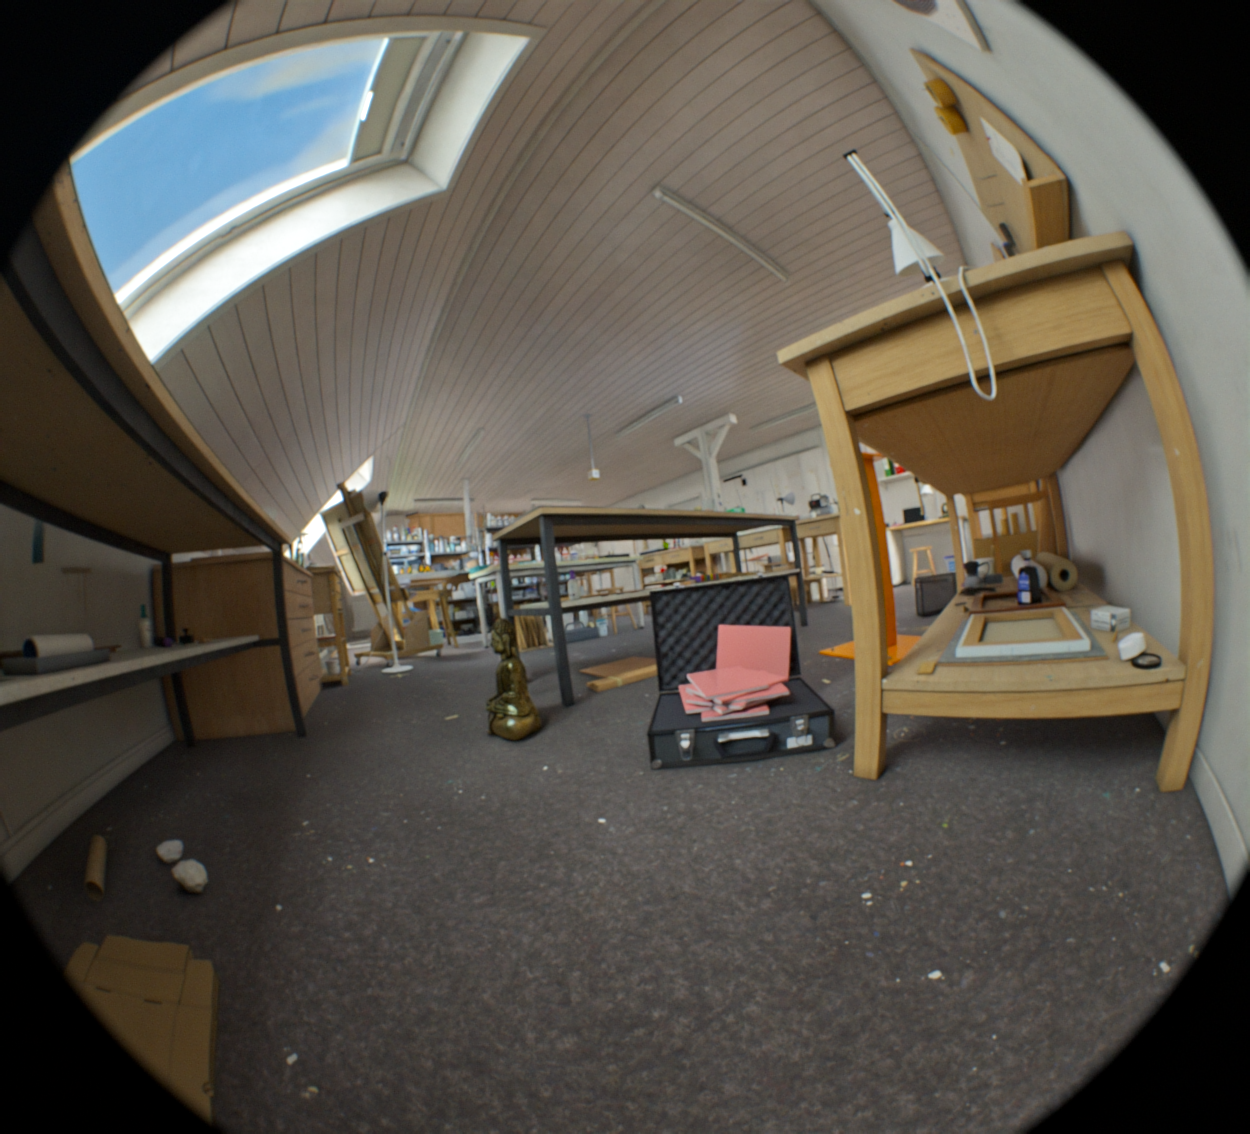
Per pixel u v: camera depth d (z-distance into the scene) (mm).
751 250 1905
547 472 6548
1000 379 424
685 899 434
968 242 1199
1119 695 250
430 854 556
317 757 962
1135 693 223
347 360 1661
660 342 3082
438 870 510
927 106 385
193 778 605
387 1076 103
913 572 3924
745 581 1258
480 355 2885
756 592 1245
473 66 498
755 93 782
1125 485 447
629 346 3107
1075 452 860
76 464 193
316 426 1915
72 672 133
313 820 599
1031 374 379
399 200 903
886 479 4421
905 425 690
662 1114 103
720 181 1383
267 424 1366
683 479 7839
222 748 878
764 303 2531
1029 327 326
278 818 567
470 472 5876
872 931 279
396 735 1233
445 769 955
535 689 1872
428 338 2408
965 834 369
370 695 1872
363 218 833
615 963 323
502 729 1159
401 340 2057
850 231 1631
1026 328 332
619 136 1086
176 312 468
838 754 781
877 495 1605
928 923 249
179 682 826
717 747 854
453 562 5564
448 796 797
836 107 754
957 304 421
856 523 660
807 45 443
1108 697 269
